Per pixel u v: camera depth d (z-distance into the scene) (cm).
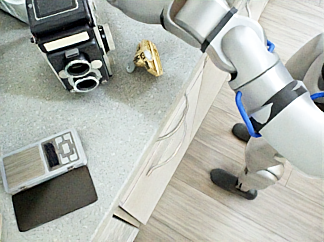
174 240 125.1
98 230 41.7
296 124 31.4
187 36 33.5
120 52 51.6
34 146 44.7
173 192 132.2
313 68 66.5
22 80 51.1
